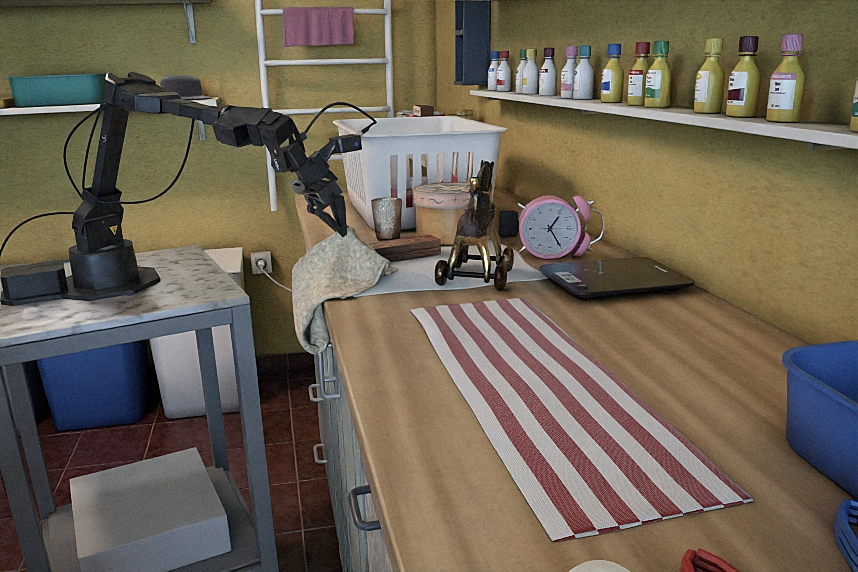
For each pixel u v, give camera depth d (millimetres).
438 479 627
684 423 716
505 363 862
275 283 2875
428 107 2251
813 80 865
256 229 2789
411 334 966
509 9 1901
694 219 1148
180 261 1573
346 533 1398
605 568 418
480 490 609
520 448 670
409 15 2676
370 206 1550
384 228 1450
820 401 604
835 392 581
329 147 1169
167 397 2550
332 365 1320
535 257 1339
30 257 2616
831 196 854
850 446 574
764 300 995
